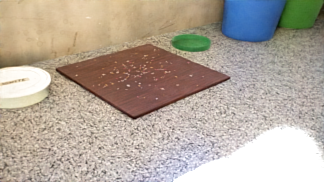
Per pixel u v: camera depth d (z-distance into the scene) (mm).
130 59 1091
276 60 1159
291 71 1085
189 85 949
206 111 853
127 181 627
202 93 934
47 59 1085
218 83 982
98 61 1067
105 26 1157
